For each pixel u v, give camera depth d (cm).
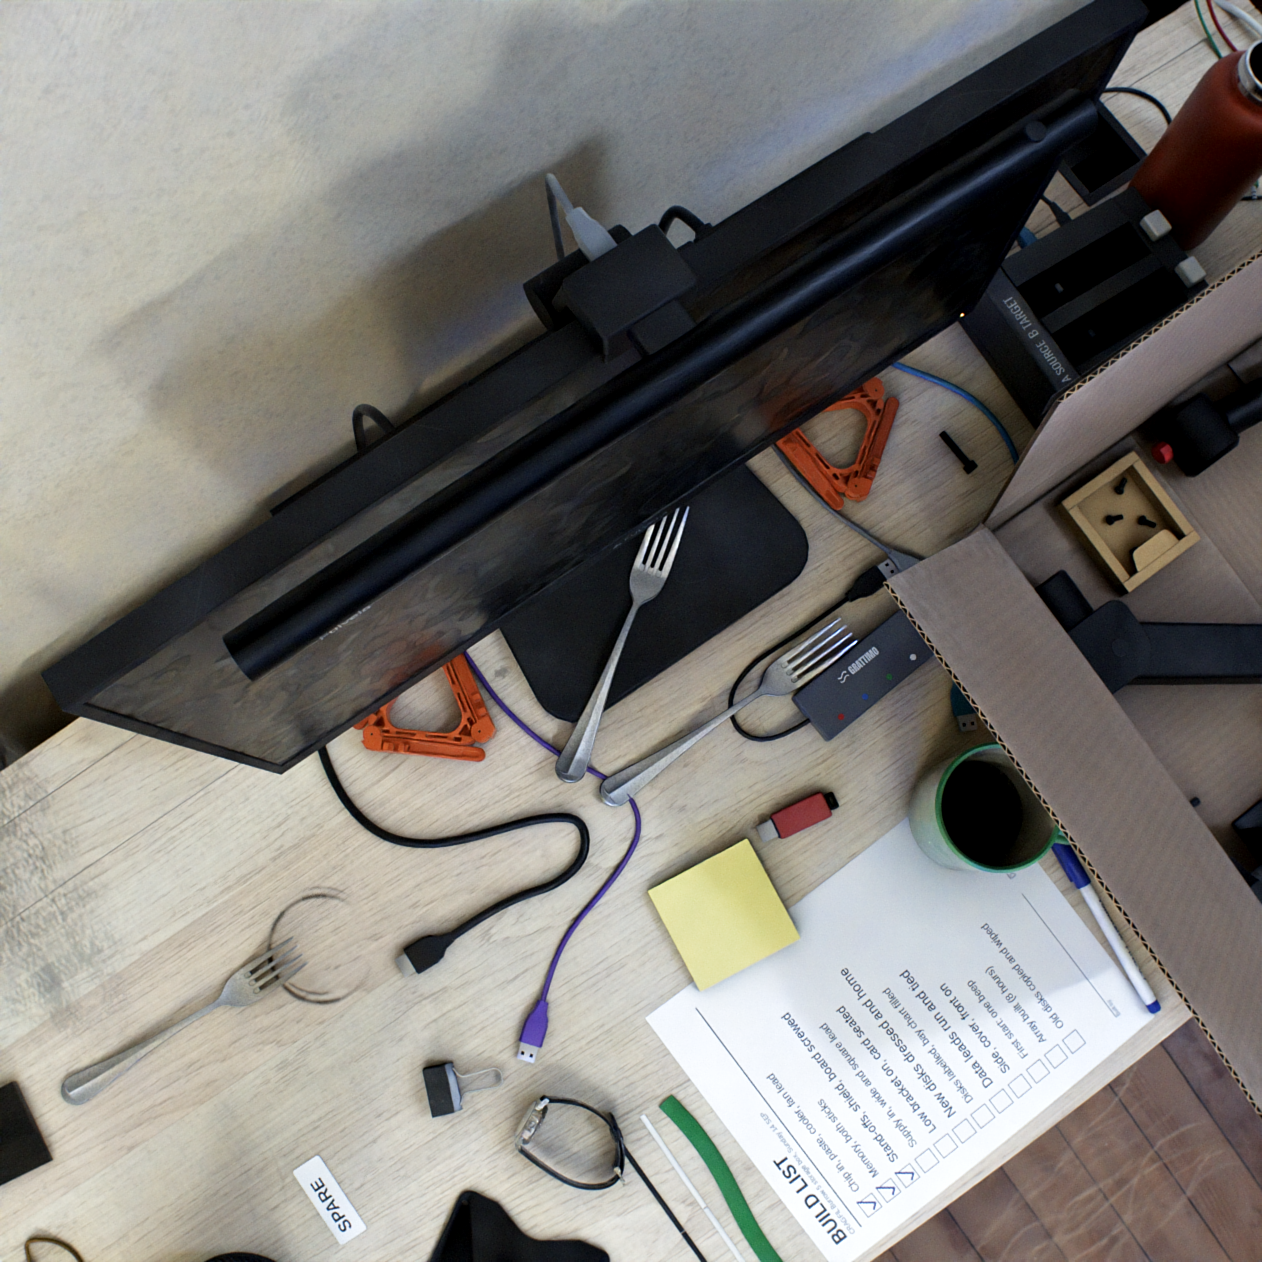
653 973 87.2
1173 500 92.3
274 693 63.9
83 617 97.0
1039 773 64.9
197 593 48.8
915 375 95.1
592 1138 85.1
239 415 85.4
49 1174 84.7
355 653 66.6
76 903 88.4
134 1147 85.1
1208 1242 151.0
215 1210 84.3
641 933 87.7
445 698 91.0
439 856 88.9
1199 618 90.6
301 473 99.4
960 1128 84.8
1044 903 87.7
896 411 94.0
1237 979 67.3
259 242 69.8
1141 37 100.9
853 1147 84.7
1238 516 92.5
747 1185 84.4
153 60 53.1
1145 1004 85.8
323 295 78.8
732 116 90.9
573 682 89.8
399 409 100.4
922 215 49.4
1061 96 50.7
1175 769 88.5
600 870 88.6
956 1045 85.9
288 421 90.6
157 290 67.7
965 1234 152.0
